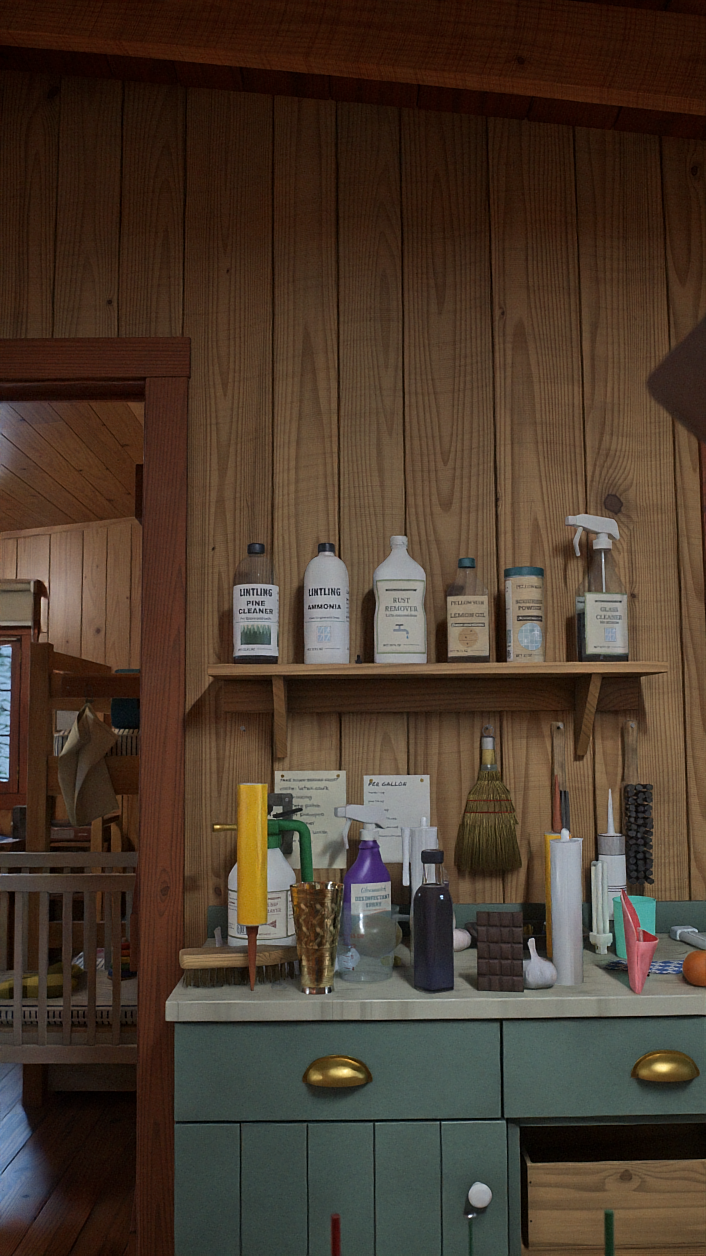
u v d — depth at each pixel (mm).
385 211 2195
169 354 2141
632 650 2111
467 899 2061
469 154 2209
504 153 2210
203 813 2072
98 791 3695
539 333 2173
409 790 2077
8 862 3648
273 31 1825
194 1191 1535
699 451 2142
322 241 2187
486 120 2226
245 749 2085
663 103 1842
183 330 2169
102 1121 3478
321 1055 1556
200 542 2124
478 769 2086
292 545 2125
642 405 2160
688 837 2081
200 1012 1551
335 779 2077
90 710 3693
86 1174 3053
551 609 2118
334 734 2090
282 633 2108
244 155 2204
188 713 2091
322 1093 1551
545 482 2143
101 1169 3090
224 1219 1532
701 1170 1600
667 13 1836
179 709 2073
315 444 2146
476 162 2208
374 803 2074
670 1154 1901
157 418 2129
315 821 2069
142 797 2056
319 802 2073
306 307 2173
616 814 2080
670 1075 1531
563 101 2136
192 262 2180
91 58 2151
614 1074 1557
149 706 2073
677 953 1851
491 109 2192
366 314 2173
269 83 2179
